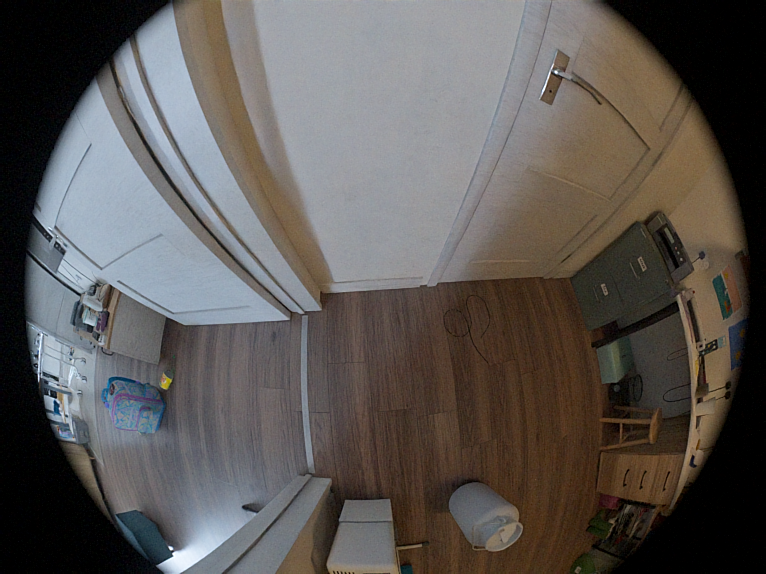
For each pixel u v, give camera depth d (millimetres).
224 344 870
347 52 181
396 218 609
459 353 913
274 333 921
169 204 239
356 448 712
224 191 307
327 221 589
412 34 152
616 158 293
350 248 729
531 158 390
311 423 749
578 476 518
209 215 336
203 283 548
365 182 475
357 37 155
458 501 505
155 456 424
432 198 541
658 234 400
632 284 588
